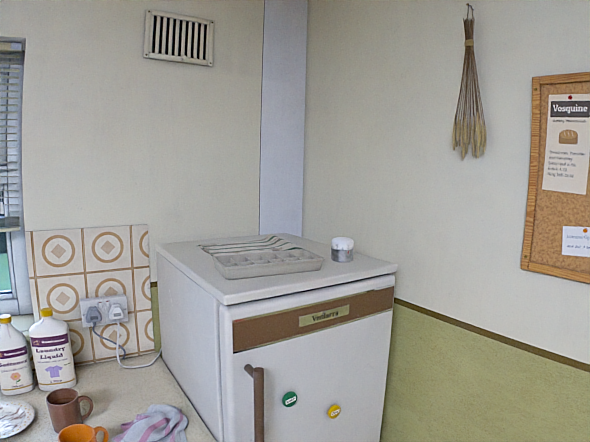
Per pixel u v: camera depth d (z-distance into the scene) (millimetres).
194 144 1285
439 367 1038
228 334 755
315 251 1165
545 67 757
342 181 1357
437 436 1038
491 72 870
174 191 1264
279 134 1471
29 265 1019
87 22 1034
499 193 878
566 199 737
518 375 838
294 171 1530
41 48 971
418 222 1089
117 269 1176
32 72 967
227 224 1390
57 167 1045
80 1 1011
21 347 926
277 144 1471
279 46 1425
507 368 863
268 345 810
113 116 1122
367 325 981
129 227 1185
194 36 1226
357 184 1294
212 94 1299
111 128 1124
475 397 937
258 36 1370
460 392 977
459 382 981
